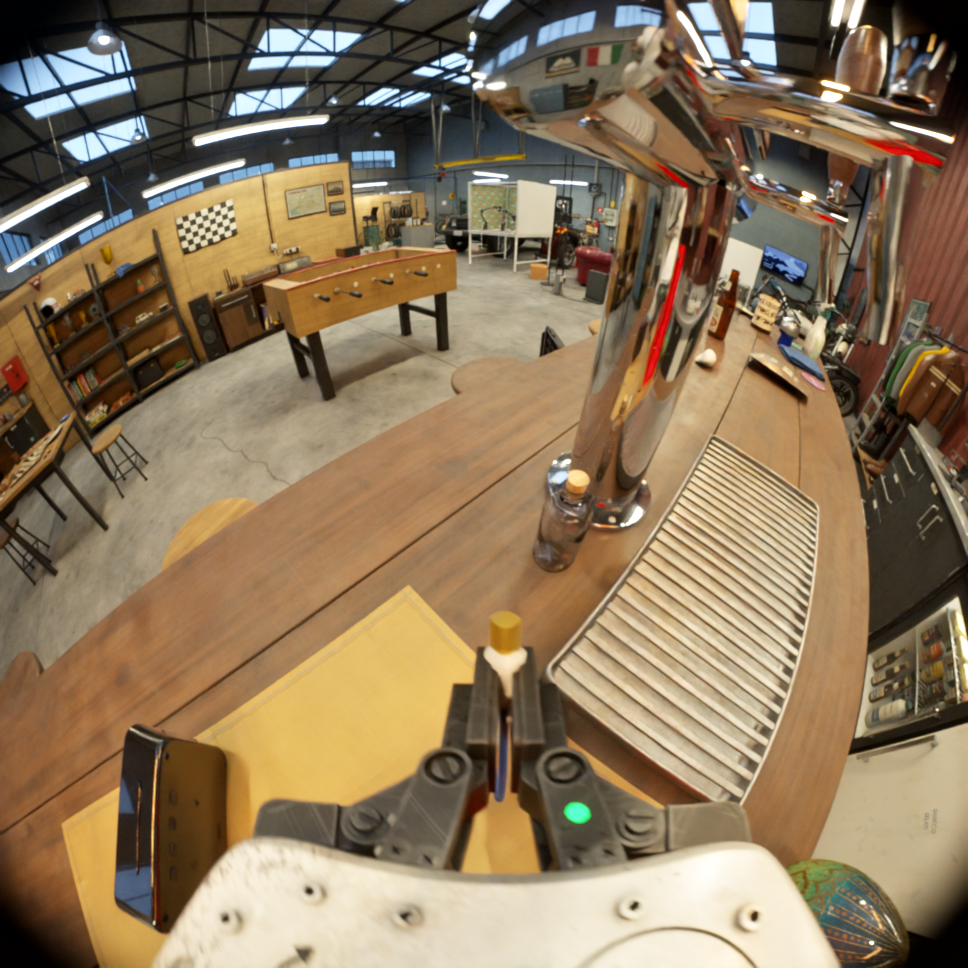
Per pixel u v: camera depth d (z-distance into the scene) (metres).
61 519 1.383
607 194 8.061
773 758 0.142
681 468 0.377
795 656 0.182
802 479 0.369
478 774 0.058
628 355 0.210
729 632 0.207
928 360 0.785
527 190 4.512
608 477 0.288
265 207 2.688
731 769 0.133
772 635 0.198
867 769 0.334
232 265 2.875
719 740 0.165
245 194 2.386
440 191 12.425
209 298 2.767
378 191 12.621
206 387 2.666
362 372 2.622
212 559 0.275
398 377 2.538
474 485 0.353
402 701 0.205
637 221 0.150
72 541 1.265
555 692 0.085
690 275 0.154
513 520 0.322
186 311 2.750
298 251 3.405
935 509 0.577
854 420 2.664
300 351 2.303
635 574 0.274
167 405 2.494
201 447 1.974
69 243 3.654
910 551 0.695
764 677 0.175
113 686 0.156
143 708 0.154
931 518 0.594
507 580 0.277
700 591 0.258
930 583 0.485
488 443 0.402
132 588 1.150
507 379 0.514
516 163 9.180
